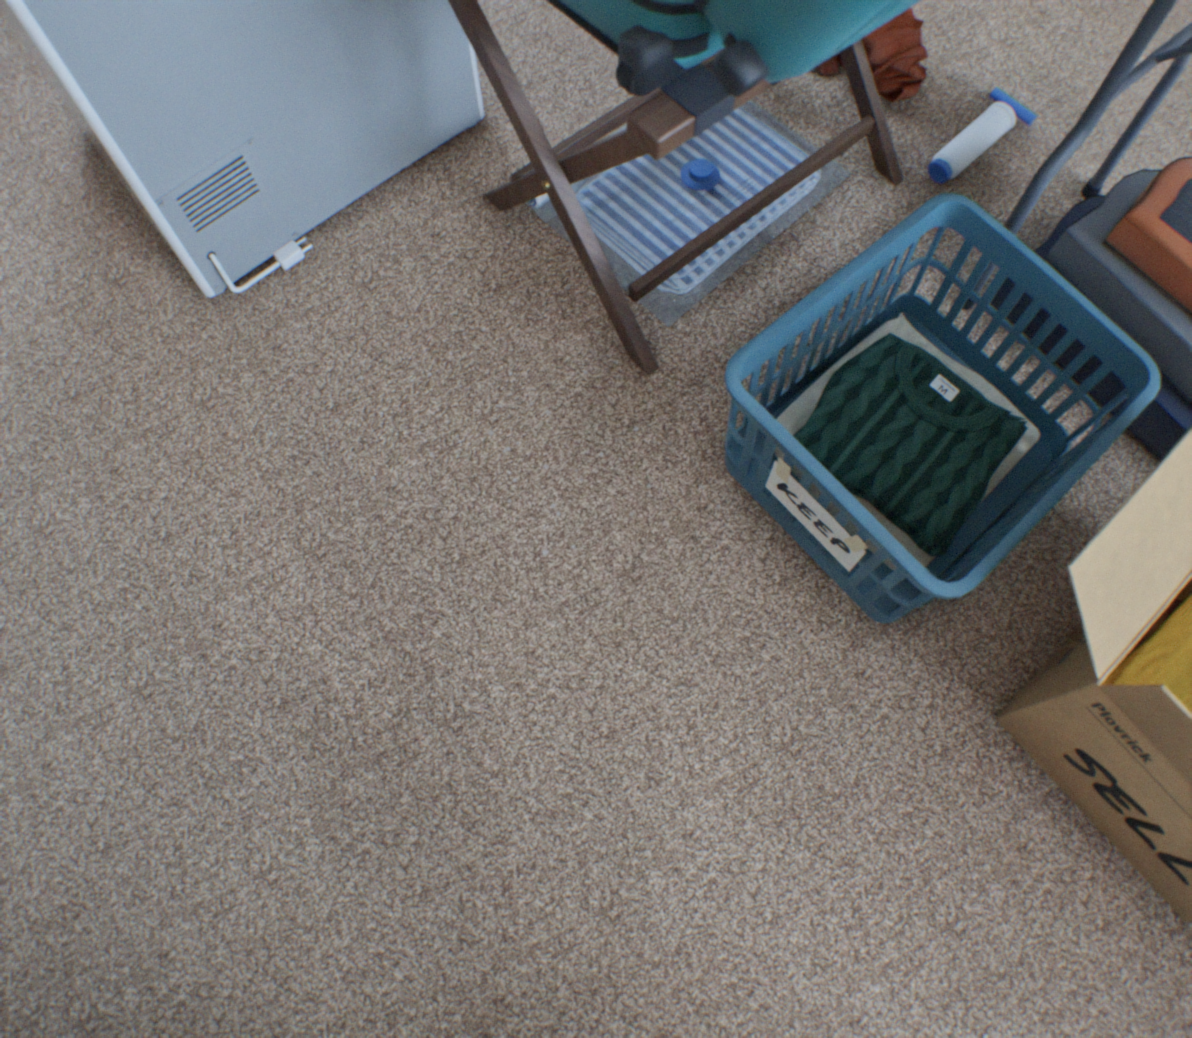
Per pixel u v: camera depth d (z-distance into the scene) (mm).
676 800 1115
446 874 1087
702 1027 1022
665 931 1062
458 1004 1034
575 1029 1023
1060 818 1097
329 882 1083
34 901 1070
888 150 1400
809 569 1215
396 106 1316
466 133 1478
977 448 1142
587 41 1551
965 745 1132
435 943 1058
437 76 1324
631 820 1107
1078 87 1519
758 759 1131
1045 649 1172
